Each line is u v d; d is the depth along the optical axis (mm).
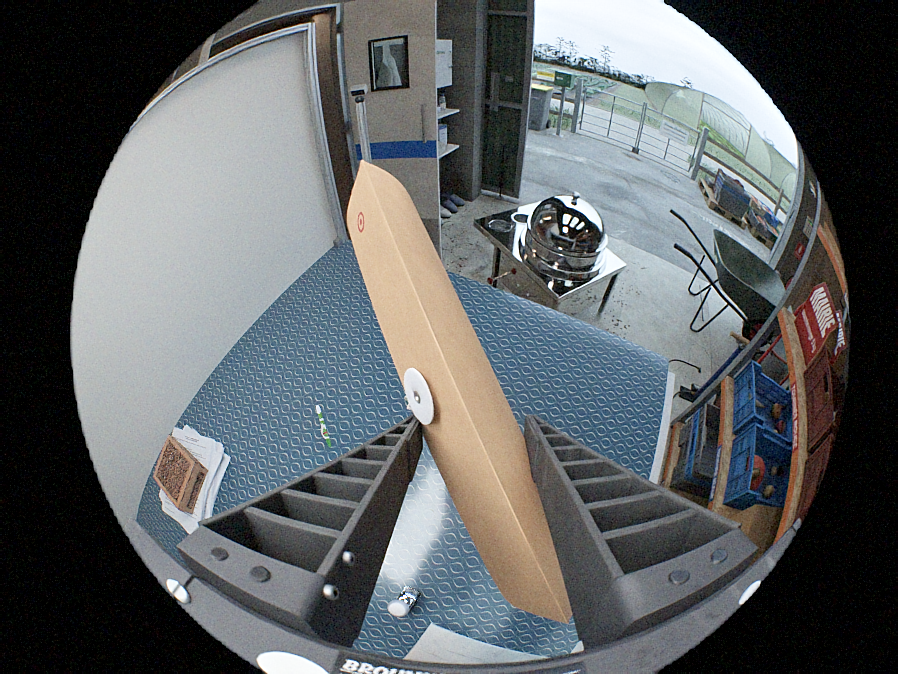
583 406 803
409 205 167
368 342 926
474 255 2505
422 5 930
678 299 2272
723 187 3198
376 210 141
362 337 937
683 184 4035
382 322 159
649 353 906
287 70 593
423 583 535
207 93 397
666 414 778
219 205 665
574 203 1538
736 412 975
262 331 949
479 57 1895
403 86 1386
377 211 140
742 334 1971
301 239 1042
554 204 1565
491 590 525
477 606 500
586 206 1541
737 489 718
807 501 207
